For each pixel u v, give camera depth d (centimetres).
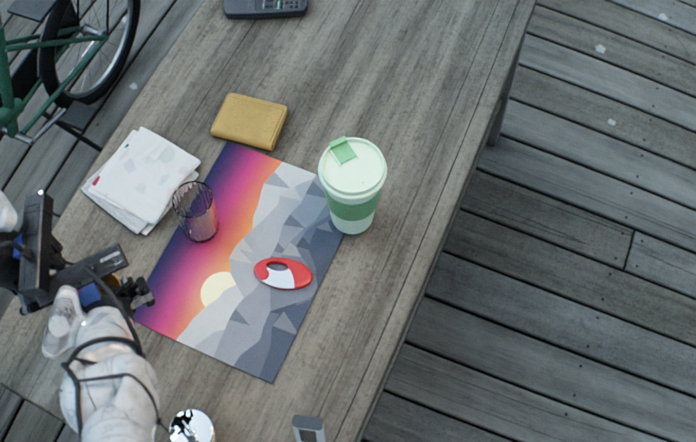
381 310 128.0
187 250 132.9
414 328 217.5
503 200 235.9
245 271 131.1
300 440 108.3
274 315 127.5
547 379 209.9
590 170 240.6
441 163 140.8
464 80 149.4
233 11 155.5
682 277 223.2
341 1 159.0
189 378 122.7
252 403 120.9
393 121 145.0
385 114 145.8
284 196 137.6
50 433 202.8
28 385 121.7
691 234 229.8
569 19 269.7
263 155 141.6
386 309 128.1
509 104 252.3
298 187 138.4
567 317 218.1
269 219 135.6
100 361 84.0
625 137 246.4
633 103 252.7
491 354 213.6
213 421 119.5
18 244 88.5
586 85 256.0
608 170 240.6
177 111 146.6
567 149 244.2
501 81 149.3
